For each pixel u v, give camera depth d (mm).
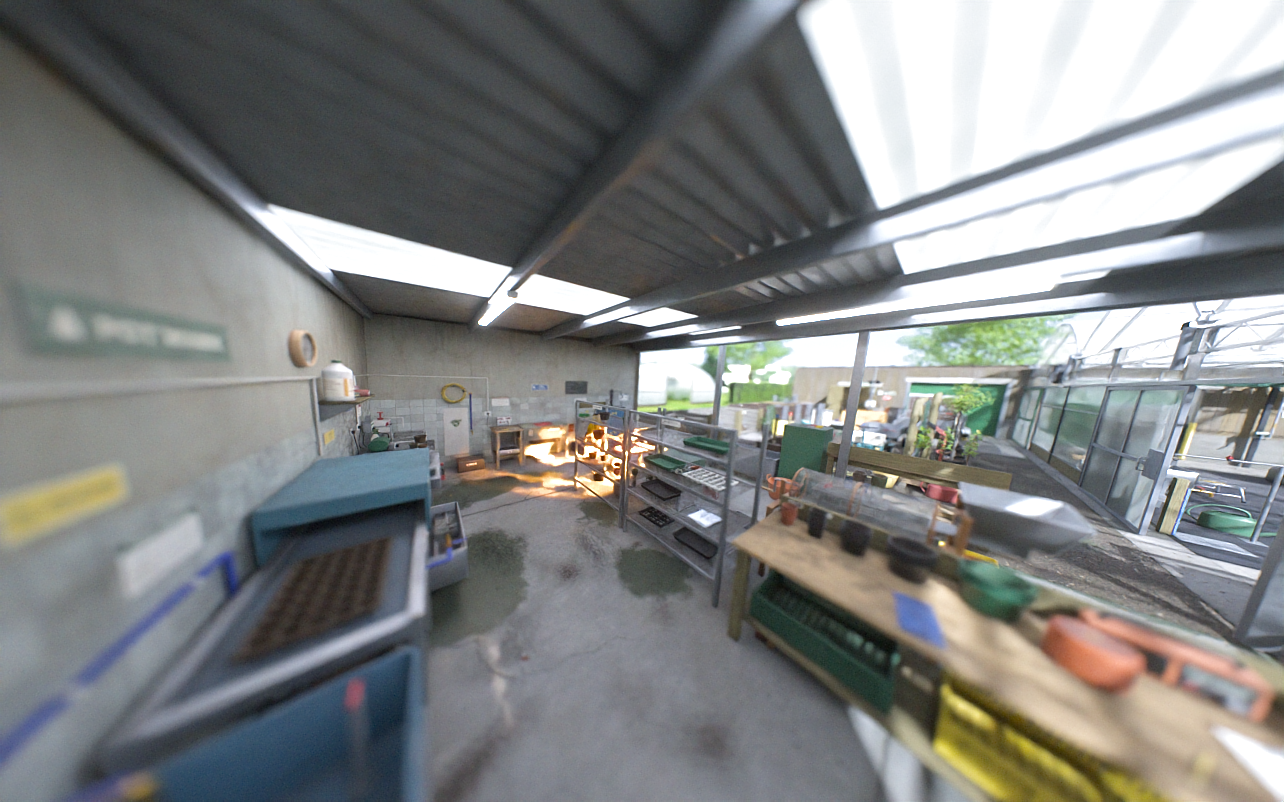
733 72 532
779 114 772
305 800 701
